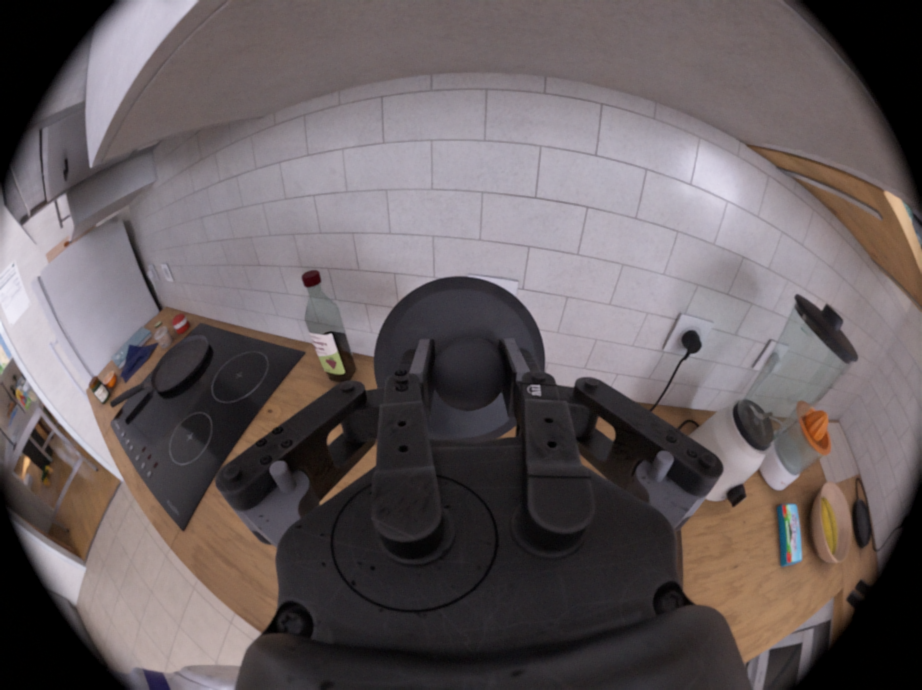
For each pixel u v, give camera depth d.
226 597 0.199
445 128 0.309
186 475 0.340
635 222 0.325
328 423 0.074
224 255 0.551
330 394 0.086
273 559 0.278
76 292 0.342
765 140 0.125
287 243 0.488
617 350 0.468
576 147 0.287
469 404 0.114
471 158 0.331
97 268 0.436
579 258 0.385
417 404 0.074
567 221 0.355
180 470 0.343
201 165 0.386
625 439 0.070
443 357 0.113
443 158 0.338
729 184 0.232
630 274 0.375
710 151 0.217
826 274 0.200
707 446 0.343
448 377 0.112
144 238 0.600
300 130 0.332
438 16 0.102
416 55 0.182
